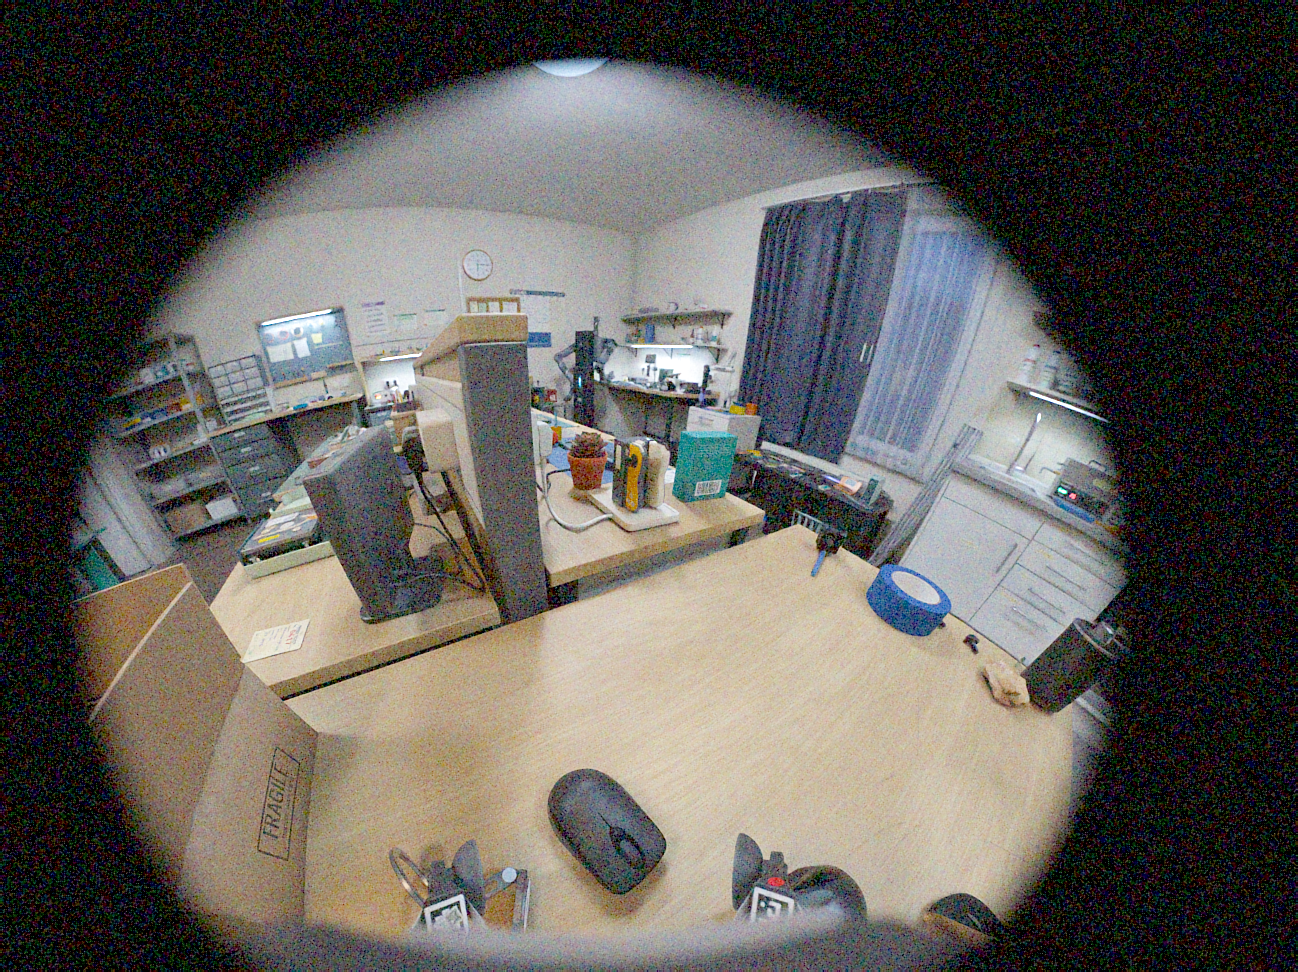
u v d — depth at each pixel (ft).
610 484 2.137
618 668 1.104
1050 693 0.779
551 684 1.044
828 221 4.314
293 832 0.552
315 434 8.191
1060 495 2.714
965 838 0.562
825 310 5.307
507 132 3.548
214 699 0.459
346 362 7.377
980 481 3.354
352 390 8.109
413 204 5.716
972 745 0.777
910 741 0.828
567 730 0.915
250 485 7.128
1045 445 3.098
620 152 4.310
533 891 0.581
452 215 6.453
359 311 6.934
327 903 0.487
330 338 6.911
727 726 0.925
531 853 0.647
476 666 1.088
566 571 1.353
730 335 7.956
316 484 0.693
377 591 0.946
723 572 1.577
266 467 6.678
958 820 0.605
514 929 0.440
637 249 9.262
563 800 0.650
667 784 0.790
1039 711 0.825
